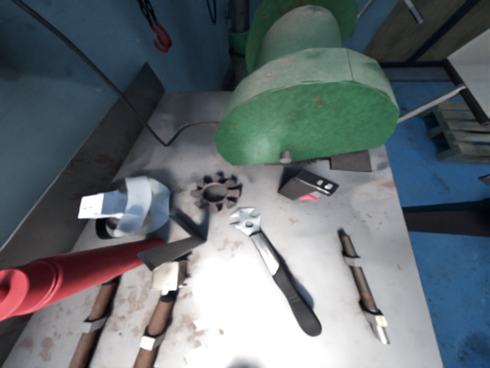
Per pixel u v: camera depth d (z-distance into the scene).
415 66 1.679
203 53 0.715
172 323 0.214
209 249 0.252
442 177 1.122
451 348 0.751
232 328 0.206
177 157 0.341
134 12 0.347
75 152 0.254
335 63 0.086
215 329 0.207
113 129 0.312
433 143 1.249
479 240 0.934
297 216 0.263
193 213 0.281
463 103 1.227
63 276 0.114
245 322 0.208
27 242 0.214
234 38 0.518
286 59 0.097
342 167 0.185
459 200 1.043
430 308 0.820
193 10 0.577
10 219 0.214
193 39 0.610
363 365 0.182
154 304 0.226
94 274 0.136
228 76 0.980
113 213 0.224
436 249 0.933
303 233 0.250
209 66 0.807
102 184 0.307
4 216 0.209
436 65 1.633
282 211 0.269
